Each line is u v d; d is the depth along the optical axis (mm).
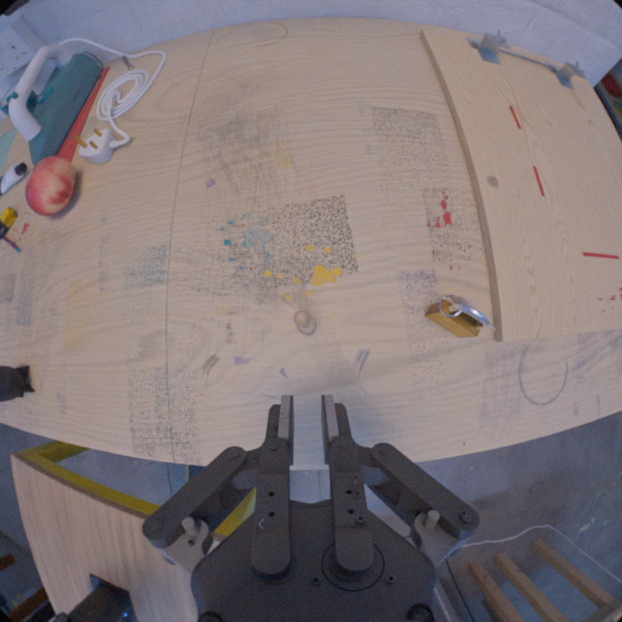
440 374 312
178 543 82
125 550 268
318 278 327
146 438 310
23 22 196
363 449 131
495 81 341
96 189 351
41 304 334
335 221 334
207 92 365
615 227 309
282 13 380
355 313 322
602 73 348
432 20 378
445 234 330
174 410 314
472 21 356
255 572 70
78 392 318
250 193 341
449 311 269
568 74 330
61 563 260
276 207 338
